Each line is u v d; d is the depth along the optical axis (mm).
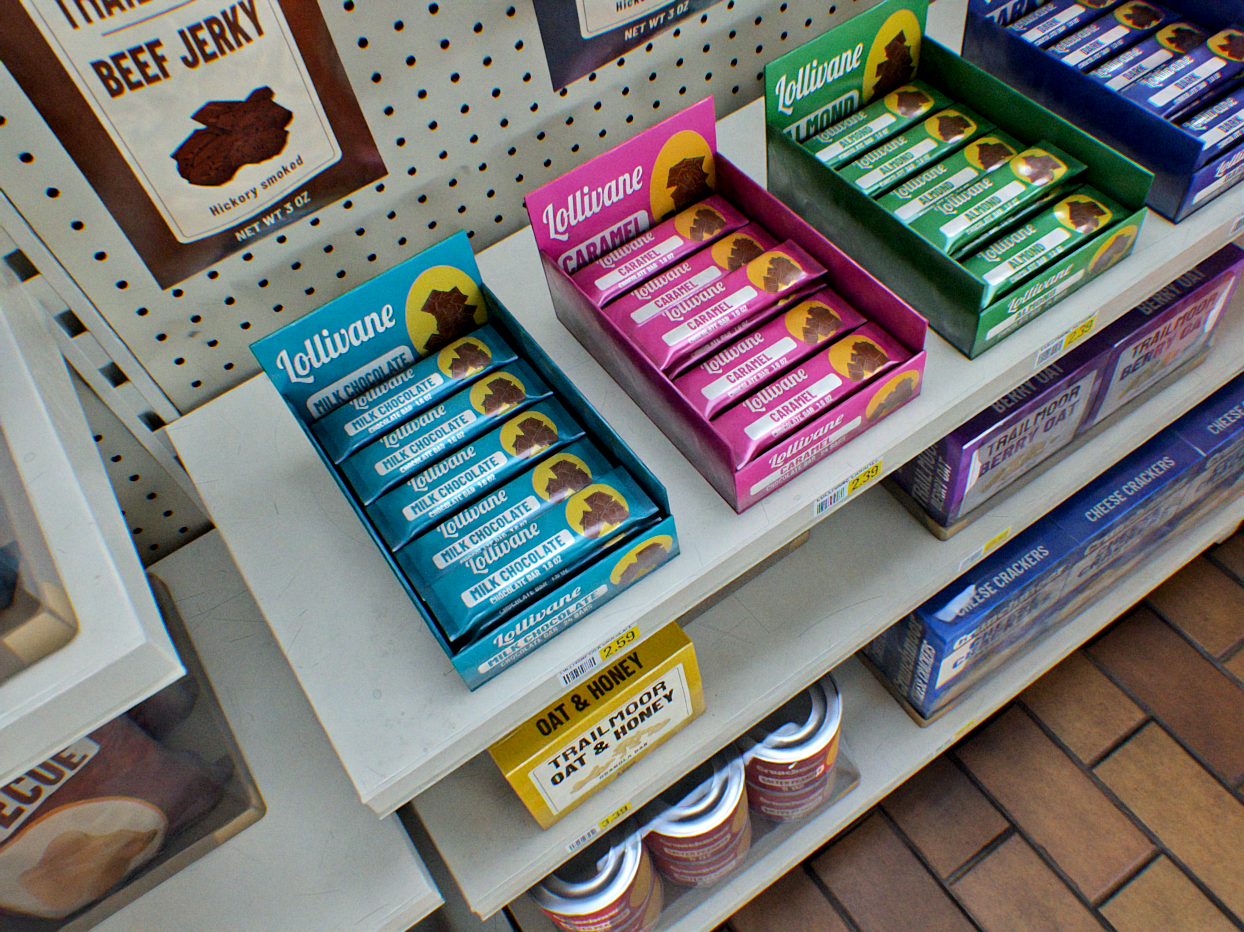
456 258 661
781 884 1110
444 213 781
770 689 791
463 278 675
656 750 775
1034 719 1174
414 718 597
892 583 827
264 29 441
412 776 592
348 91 494
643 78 804
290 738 729
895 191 725
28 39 402
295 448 718
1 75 554
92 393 712
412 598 560
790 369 666
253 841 692
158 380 735
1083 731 1160
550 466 629
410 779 593
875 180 732
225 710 747
